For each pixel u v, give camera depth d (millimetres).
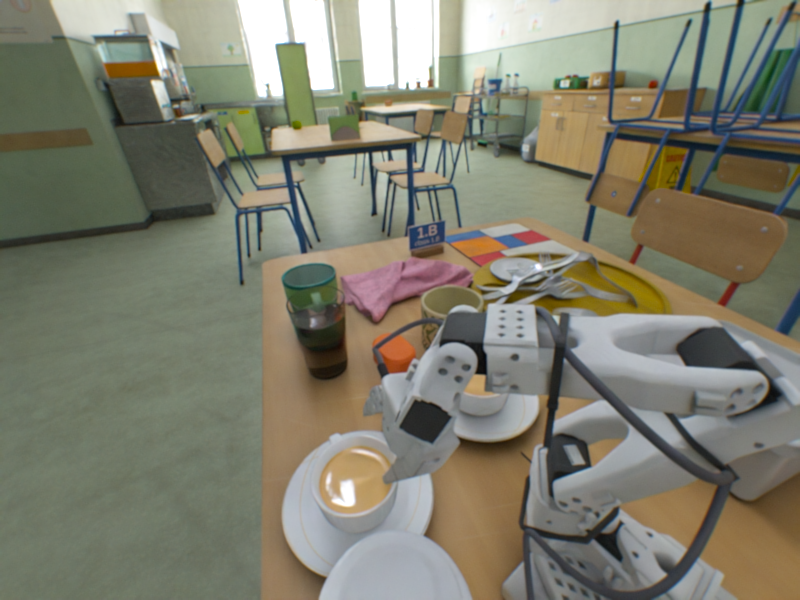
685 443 194
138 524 1005
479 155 5610
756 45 1974
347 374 548
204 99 6112
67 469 1167
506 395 441
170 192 3337
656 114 3093
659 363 180
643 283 710
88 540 975
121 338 1792
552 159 4392
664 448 155
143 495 1078
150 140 3111
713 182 3181
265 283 822
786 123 1732
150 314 1977
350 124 1973
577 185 3825
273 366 573
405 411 223
